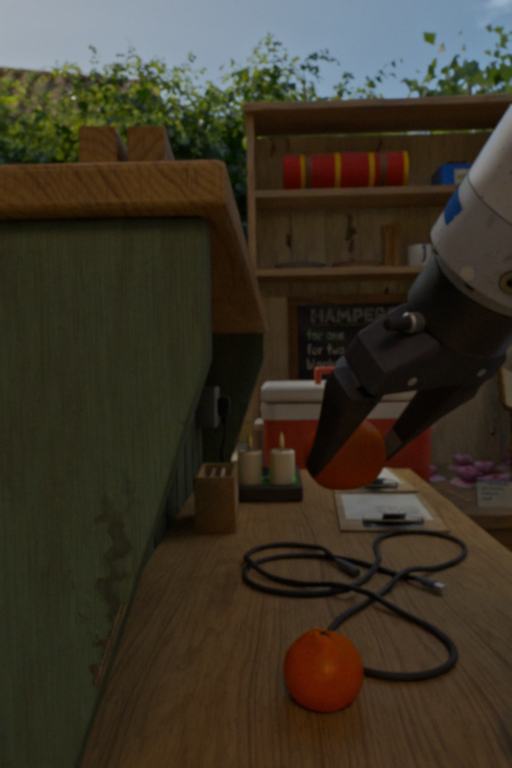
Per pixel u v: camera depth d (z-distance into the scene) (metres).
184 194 0.240
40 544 0.256
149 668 0.510
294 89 6.256
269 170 2.104
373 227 2.100
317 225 2.106
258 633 0.570
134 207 0.242
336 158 1.942
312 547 0.808
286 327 2.120
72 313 0.253
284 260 2.113
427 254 1.964
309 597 0.654
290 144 2.099
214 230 0.282
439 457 2.119
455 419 2.113
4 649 0.258
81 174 0.241
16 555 0.257
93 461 0.254
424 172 2.089
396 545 0.829
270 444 1.480
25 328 0.253
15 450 0.255
